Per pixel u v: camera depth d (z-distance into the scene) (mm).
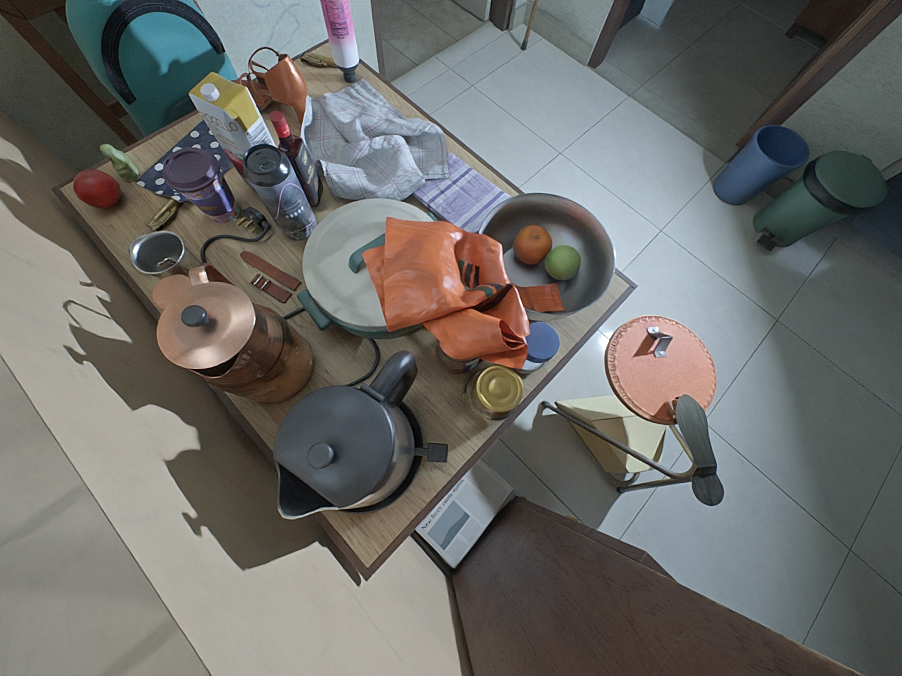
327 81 805
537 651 496
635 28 2103
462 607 811
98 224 656
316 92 792
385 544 515
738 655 296
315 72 812
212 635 247
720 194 1702
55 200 691
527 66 1946
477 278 586
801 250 1648
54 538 243
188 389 532
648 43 2065
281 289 629
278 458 352
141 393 412
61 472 256
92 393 339
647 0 2197
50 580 235
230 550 331
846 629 1164
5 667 220
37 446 260
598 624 445
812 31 2073
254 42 1172
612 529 1222
